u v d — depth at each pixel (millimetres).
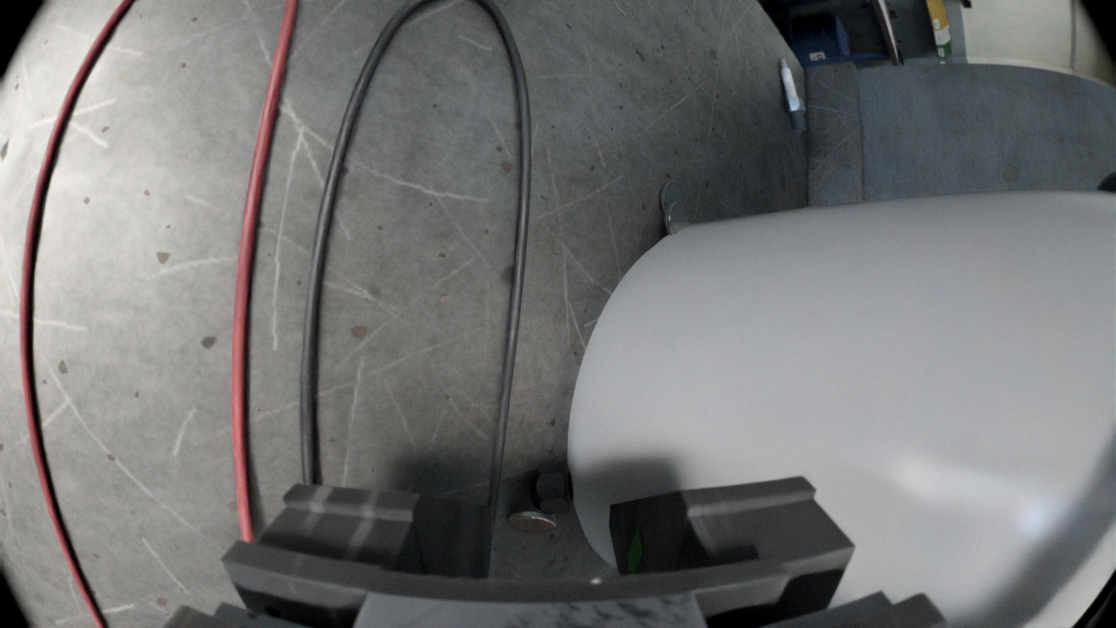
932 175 296
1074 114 150
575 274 178
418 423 137
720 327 134
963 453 66
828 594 53
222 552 93
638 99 194
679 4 212
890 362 88
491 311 152
